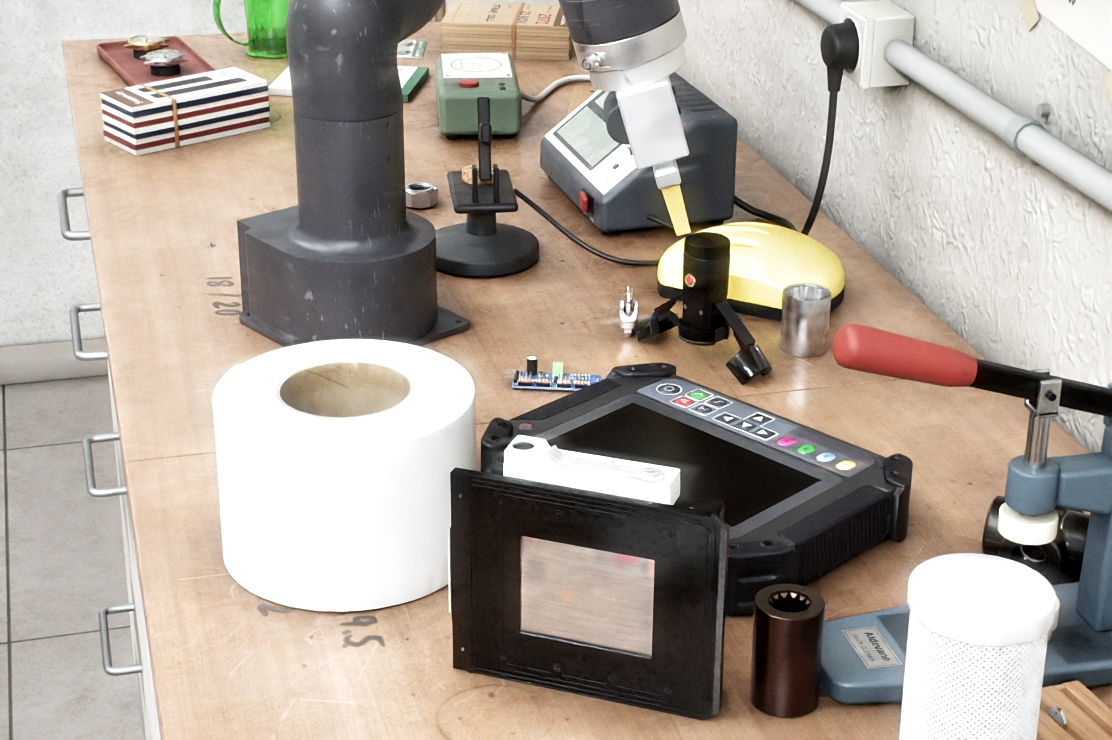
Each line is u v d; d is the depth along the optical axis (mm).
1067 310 1397
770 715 1074
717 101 2077
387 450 1128
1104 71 1320
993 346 1512
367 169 1458
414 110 2058
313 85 1434
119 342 1514
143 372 1466
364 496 1135
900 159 1644
